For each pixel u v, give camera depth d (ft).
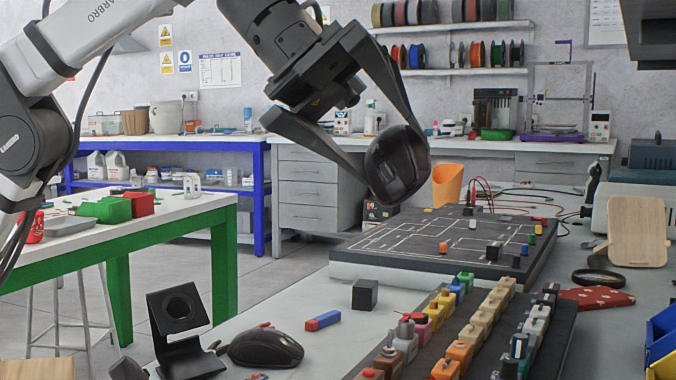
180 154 19.741
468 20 13.322
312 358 2.625
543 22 12.877
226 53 18.044
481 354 2.238
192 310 2.458
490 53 13.094
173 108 17.705
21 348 11.249
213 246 9.311
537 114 13.411
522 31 13.191
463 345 2.104
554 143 11.671
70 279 15.392
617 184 4.611
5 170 2.101
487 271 3.130
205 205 8.590
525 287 3.071
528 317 2.555
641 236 3.532
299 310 3.208
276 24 1.749
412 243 3.720
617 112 12.383
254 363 2.568
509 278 2.827
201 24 18.329
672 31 2.232
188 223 8.376
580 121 12.883
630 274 3.411
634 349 2.434
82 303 8.935
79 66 2.093
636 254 3.528
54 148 2.168
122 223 7.468
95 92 21.435
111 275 10.704
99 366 10.309
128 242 7.511
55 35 2.005
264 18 1.808
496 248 3.225
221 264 9.294
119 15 1.930
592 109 11.790
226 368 2.475
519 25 13.198
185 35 18.755
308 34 1.718
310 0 1.972
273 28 1.753
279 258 16.158
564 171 11.502
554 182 11.662
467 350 2.089
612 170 5.167
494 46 13.174
